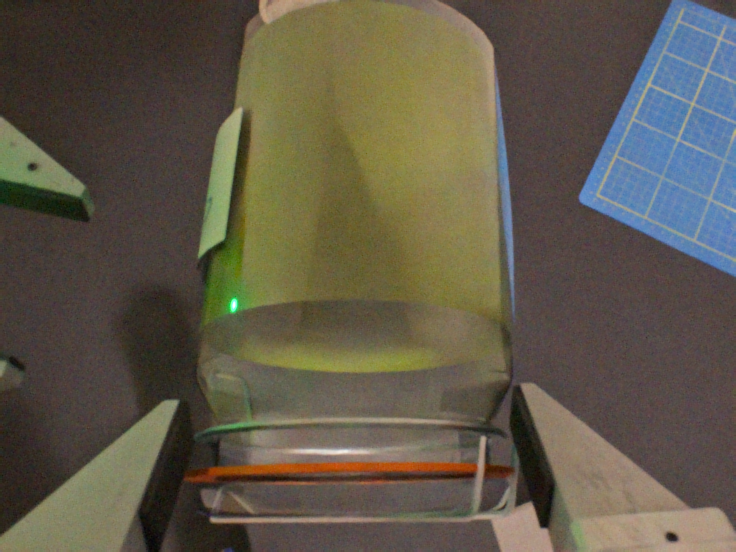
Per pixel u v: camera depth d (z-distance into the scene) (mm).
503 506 496
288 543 478
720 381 545
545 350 548
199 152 610
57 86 632
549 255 585
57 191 173
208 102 634
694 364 550
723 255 591
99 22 667
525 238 591
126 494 126
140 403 513
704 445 522
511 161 624
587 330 557
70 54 649
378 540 482
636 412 531
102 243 567
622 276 580
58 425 503
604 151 631
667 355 552
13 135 175
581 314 563
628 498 129
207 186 596
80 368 522
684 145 639
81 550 114
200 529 478
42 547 114
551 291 571
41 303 542
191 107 630
